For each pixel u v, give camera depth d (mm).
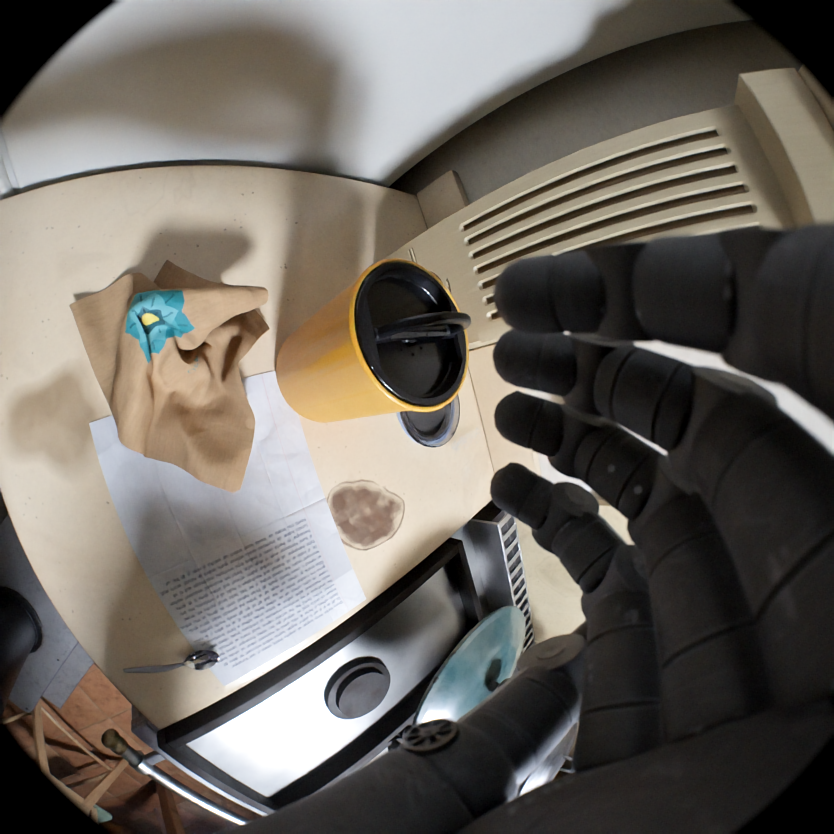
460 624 532
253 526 268
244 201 267
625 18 91
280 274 304
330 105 235
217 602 227
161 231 204
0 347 90
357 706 331
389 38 152
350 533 346
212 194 238
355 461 361
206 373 234
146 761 117
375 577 363
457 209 432
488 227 274
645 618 68
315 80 188
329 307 218
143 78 82
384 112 272
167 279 213
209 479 223
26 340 113
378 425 389
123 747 105
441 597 501
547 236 238
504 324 299
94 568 149
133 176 167
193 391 232
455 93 254
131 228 180
